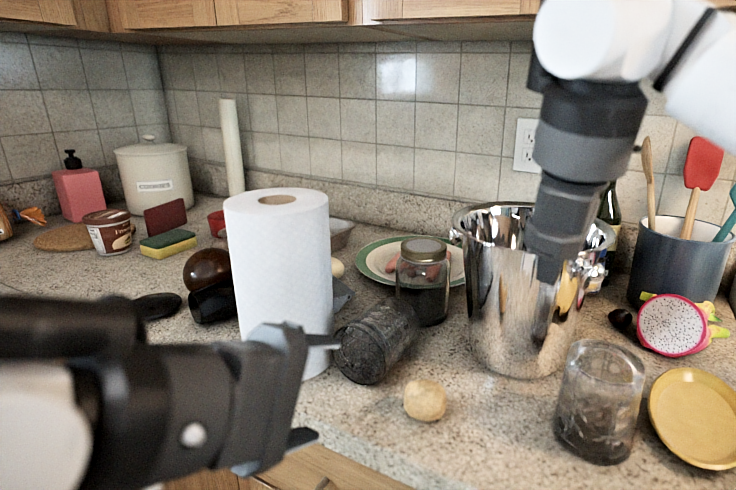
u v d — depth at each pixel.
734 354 0.630
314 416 0.493
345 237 0.969
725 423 0.493
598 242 0.558
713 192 0.786
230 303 0.661
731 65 0.273
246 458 0.315
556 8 0.308
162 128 1.378
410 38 0.884
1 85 1.015
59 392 0.206
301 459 0.576
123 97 1.257
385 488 0.515
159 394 0.243
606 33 0.288
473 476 0.424
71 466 0.188
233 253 0.500
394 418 0.494
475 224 0.628
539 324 0.521
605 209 0.780
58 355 0.224
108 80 1.215
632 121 0.346
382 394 0.531
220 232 0.913
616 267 0.889
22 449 0.174
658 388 0.536
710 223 0.737
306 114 1.140
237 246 0.489
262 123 1.217
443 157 1.002
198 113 1.321
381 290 0.790
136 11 0.860
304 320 0.525
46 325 0.216
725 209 0.785
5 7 0.769
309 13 0.687
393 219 1.100
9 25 0.859
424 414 0.472
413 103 0.996
